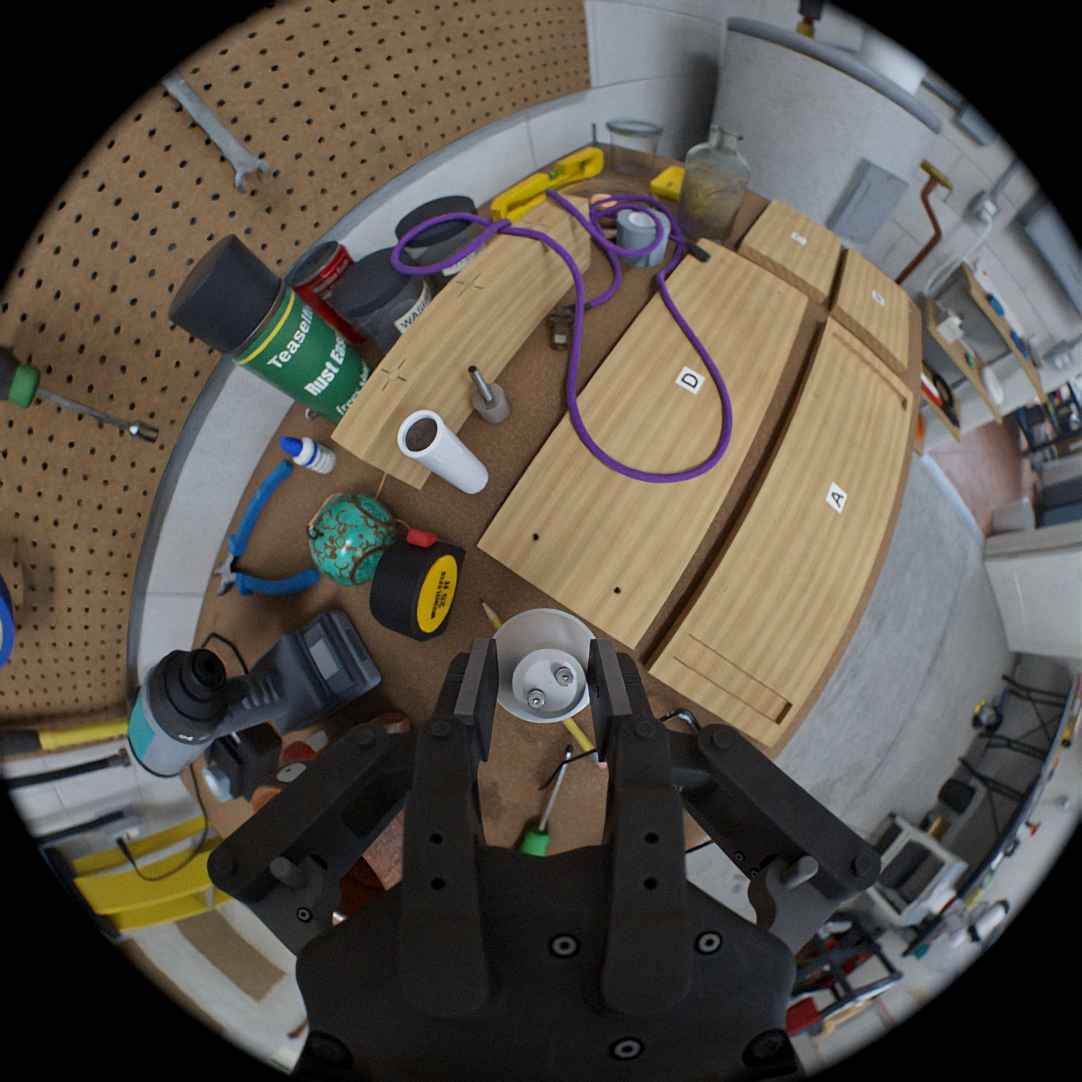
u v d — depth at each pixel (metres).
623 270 0.298
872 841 0.806
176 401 0.171
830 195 0.281
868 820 0.846
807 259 0.261
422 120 0.158
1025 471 0.851
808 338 0.270
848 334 0.247
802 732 0.994
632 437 0.257
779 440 0.255
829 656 0.219
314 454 0.271
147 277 0.078
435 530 0.284
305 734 0.276
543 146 0.307
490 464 0.286
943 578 0.961
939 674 0.902
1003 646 0.795
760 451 0.264
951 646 0.906
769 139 0.247
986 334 0.342
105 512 0.131
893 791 0.848
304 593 0.292
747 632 0.231
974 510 0.953
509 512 0.260
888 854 0.618
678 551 0.244
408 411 0.218
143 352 0.114
